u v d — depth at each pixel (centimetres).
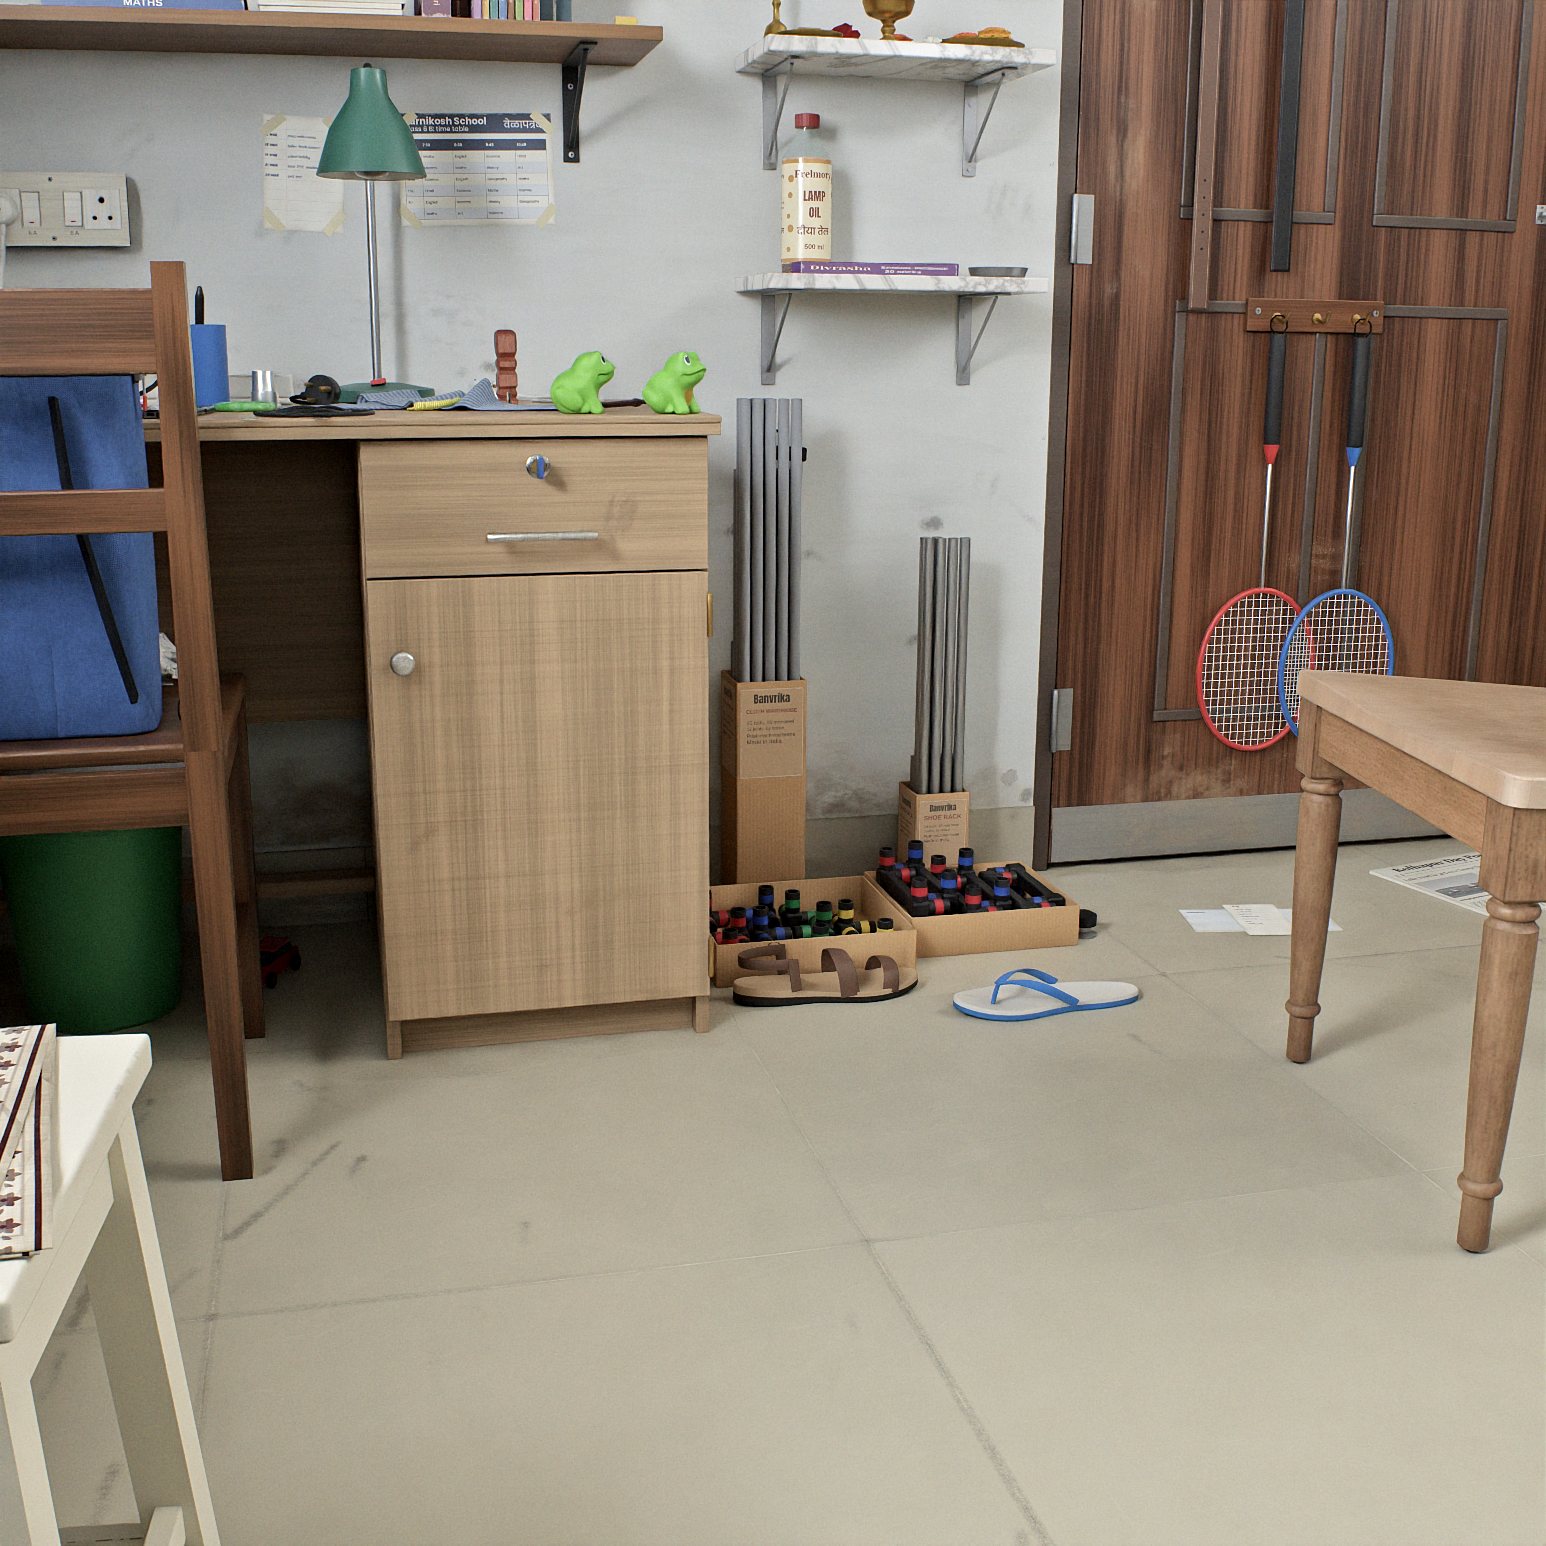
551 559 194.5
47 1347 145.3
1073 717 276.0
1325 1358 145.4
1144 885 274.0
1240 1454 132.6
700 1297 154.9
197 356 202.8
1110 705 277.1
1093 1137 186.7
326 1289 155.4
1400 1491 128.0
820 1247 163.7
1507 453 284.1
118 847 206.6
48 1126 84.5
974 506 263.6
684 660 201.0
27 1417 74.7
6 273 223.6
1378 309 271.0
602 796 202.4
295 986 228.6
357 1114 191.0
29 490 155.2
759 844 254.3
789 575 248.7
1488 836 154.5
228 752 169.6
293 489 230.8
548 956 205.4
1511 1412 137.5
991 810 275.3
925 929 240.1
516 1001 205.8
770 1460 132.0
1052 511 266.9
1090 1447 133.6
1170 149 258.0
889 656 266.0
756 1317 151.7
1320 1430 135.5
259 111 226.5
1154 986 230.9
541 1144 184.3
